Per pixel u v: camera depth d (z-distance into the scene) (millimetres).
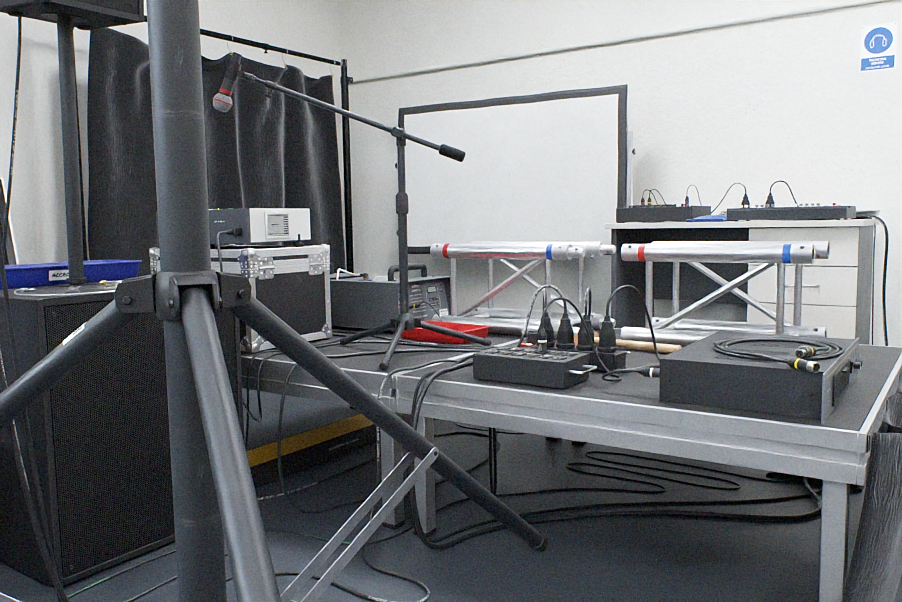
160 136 919
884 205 3588
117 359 1726
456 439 2720
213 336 852
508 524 1651
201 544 966
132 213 3781
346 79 4987
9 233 3454
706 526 1917
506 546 1820
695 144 4047
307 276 2355
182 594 976
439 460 1409
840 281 3131
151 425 1805
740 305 3992
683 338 2134
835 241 3128
